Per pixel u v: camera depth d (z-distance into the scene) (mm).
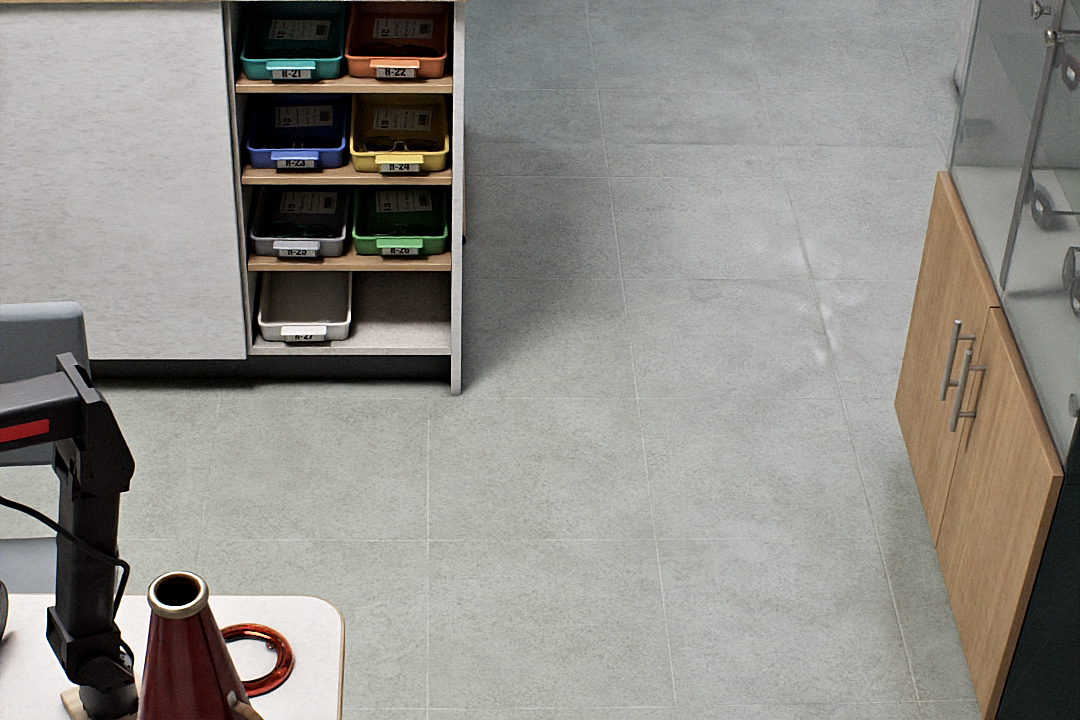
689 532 3425
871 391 3763
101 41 3167
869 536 3431
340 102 3584
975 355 3029
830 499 3507
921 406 3376
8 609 2153
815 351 3858
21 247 3421
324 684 2124
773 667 3170
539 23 4917
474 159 4383
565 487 3508
